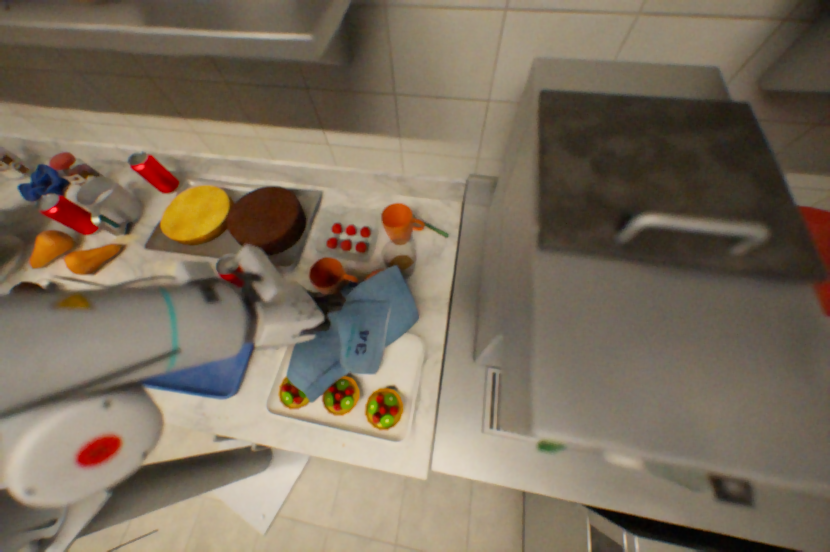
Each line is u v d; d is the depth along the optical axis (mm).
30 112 869
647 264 288
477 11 473
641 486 559
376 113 671
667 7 430
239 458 1153
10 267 826
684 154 326
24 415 256
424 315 722
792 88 430
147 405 296
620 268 288
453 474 580
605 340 259
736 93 512
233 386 666
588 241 284
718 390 238
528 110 425
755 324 259
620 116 356
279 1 323
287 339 422
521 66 533
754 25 431
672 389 240
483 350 543
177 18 317
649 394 239
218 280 360
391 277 618
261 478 1345
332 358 646
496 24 484
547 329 265
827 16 399
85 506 588
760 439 222
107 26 317
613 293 277
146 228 876
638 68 419
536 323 269
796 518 529
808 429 224
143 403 293
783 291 271
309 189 890
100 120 848
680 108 357
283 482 1335
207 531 1280
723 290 274
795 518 529
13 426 254
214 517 1301
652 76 410
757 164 315
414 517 1270
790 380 239
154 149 906
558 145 340
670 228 286
